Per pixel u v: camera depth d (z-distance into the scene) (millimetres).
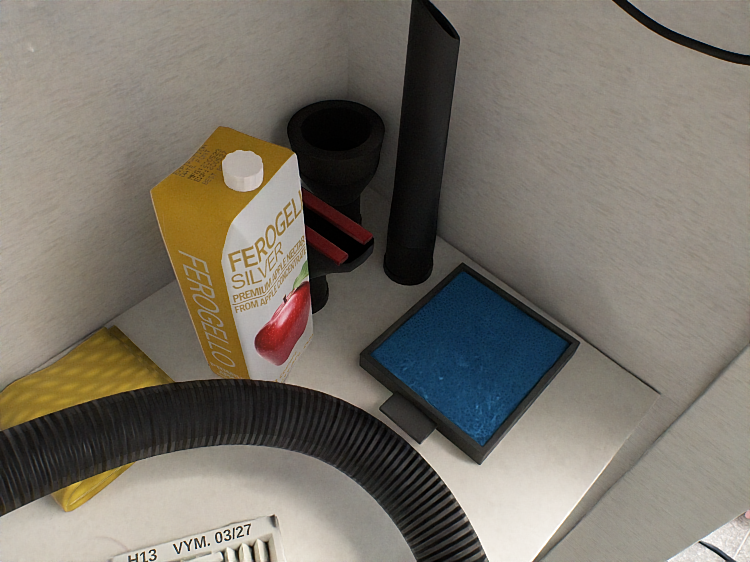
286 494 407
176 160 446
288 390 358
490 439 417
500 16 383
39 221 391
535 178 438
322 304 502
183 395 331
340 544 388
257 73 454
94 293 462
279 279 364
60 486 294
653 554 577
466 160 481
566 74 372
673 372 444
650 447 503
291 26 451
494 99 425
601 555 653
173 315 496
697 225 363
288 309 396
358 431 358
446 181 513
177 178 320
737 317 378
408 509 348
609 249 424
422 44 367
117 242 450
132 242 461
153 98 400
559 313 501
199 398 333
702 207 354
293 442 353
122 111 389
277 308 376
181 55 397
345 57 514
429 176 440
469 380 448
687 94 324
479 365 456
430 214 467
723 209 345
